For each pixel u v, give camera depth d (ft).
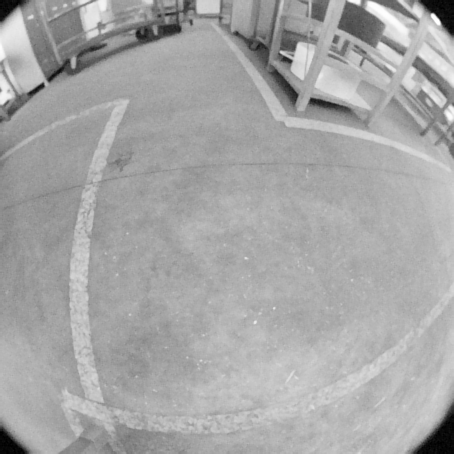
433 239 1.633
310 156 1.947
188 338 1.212
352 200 1.749
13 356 0.766
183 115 2.128
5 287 1.110
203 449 0.751
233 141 1.956
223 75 2.697
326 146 2.053
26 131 2.279
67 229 1.478
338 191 1.779
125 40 5.179
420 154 2.544
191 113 2.149
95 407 0.823
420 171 2.239
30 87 3.054
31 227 1.451
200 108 2.201
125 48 4.181
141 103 2.271
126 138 1.952
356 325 1.246
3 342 0.786
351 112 2.591
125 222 1.539
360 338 1.192
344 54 2.134
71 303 1.216
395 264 1.474
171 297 1.321
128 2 5.864
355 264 1.472
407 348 1.056
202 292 1.354
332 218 1.646
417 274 1.421
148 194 1.654
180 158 1.830
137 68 2.966
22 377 0.676
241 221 1.588
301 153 1.953
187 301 1.322
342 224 1.627
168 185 1.698
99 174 1.735
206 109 2.194
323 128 2.210
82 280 1.309
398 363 1.000
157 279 1.372
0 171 1.832
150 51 3.601
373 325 1.231
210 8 7.445
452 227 1.790
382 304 1.309
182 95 2.346
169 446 0.738
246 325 1.269
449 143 3.973
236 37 4.463
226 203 1.648
